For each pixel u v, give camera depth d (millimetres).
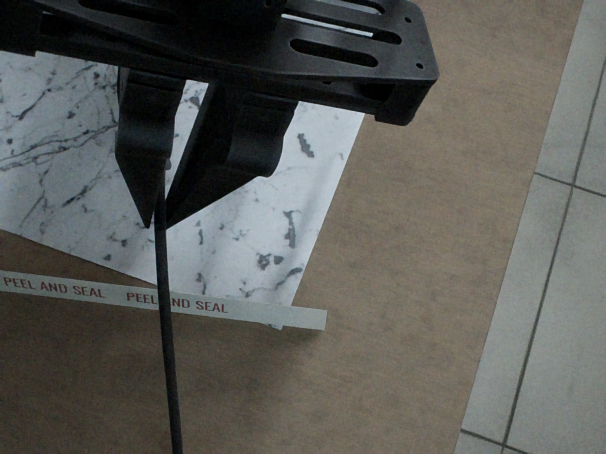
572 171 1410
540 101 505
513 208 478
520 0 532
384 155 486
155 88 320
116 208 465
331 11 336
